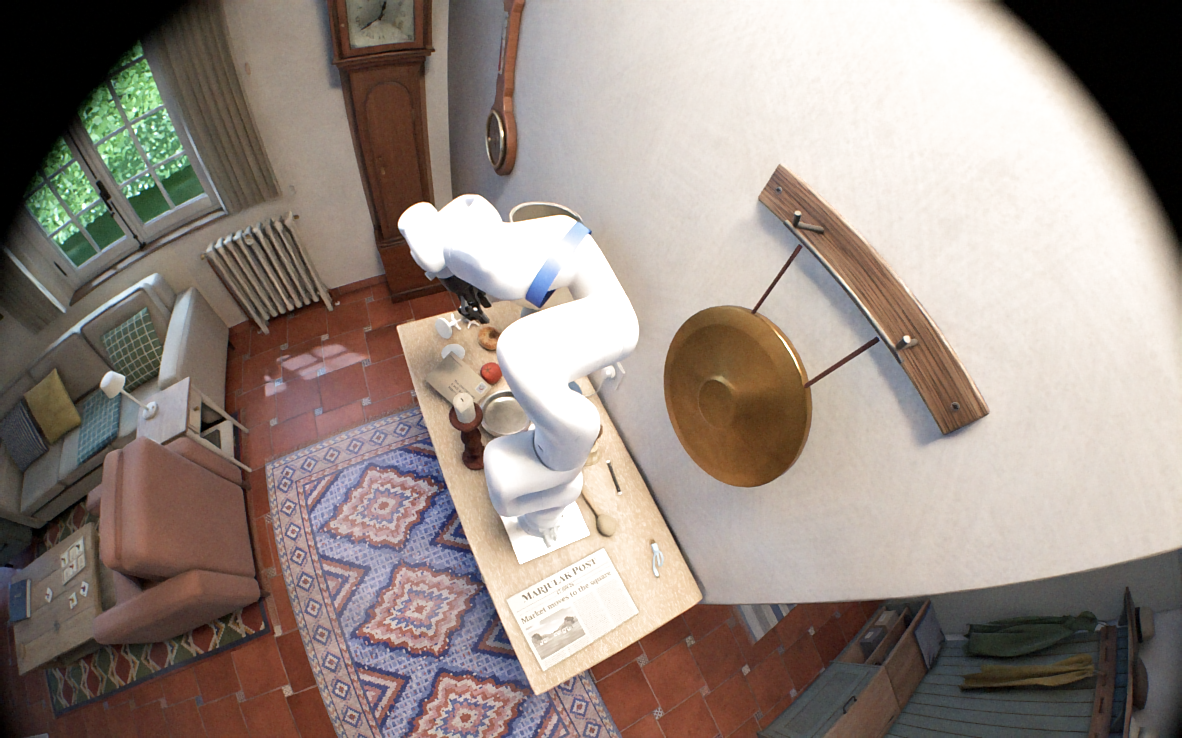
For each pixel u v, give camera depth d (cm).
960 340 23.8
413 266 194.7
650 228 57.2
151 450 78.5
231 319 165.2
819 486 47.7
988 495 25.6
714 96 32.3
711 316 45.8
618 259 69.9
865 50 14.8
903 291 26.5
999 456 23.6
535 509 58.1
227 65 44.6
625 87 42.9
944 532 31.6
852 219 28.1
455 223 35.5
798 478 51.0
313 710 127.5
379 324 204.6
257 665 125.9
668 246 55.6
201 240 110.1
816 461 46.8
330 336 193.4
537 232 30.4
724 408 49.6
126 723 83.7
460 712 145.5
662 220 53.7
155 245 90.5
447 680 149.3
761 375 42.0
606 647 79.5
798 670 192.1
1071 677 68.9
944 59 9.7
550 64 53.6
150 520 72.2
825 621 208.4
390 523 167.1
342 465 169.9
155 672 102.4
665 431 80.8
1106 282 8.8
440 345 96.5
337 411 179.1
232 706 114.2
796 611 205.6
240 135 77.2
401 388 193.5
